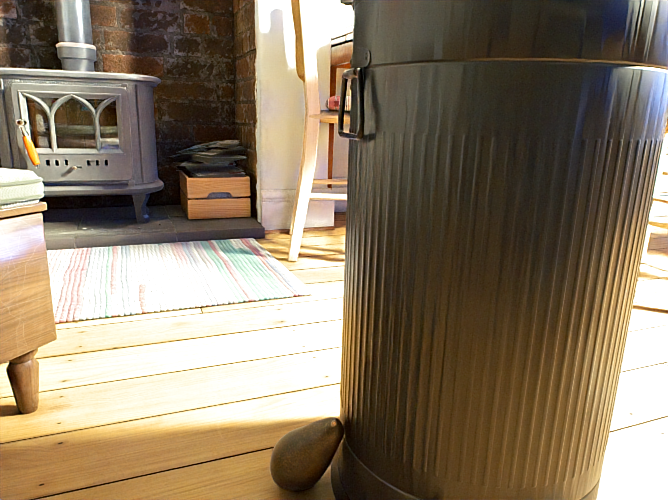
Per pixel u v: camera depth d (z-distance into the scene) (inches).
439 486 18.81
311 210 77.44
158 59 81.49
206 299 47.24
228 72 85.98
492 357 17.09
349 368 21.55
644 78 15.43
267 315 44.61
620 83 15.09
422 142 16.50
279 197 75.12
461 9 15.03
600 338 17.56
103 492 23.41
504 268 16.30
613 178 15.88
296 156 75.34
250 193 81.66
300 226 60.13
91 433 27.65
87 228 68.54
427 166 16.55
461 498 18.62
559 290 16.45
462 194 16.14
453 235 16.56
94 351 37.15
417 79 16.23
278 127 73.31
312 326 42.55
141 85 68.18
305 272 57.22
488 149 15.57
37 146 73.67
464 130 15.71
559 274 16.31
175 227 70.50
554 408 17.61
